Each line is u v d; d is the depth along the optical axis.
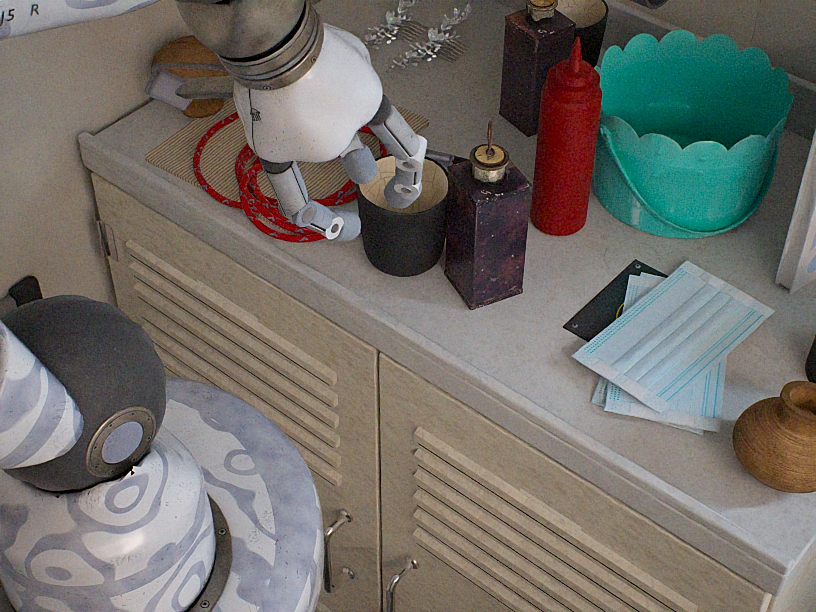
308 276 1.229
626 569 1.133
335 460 1.382
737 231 1.293
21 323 0.730
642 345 1.162
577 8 1.456
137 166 1.344
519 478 1.178
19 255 1.419
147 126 1.412
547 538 1.194
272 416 1.424
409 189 0.844
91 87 1.387
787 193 1.335
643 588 1.130
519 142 1.394
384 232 1.192
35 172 1.381
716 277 1.227
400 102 1.445
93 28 1.351
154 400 0.746
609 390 1.132
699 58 1.335
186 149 1.377
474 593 1.351
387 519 1.389
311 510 0.929
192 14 0.695
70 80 1.359
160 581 0.806
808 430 1.025
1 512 0.776
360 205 1.198
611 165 1.265
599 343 1.166
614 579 1.161
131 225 1.413
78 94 1.377
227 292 1.351
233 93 0.773
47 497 0.754
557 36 1.331
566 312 1.211
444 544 1.336
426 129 1.410
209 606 0.852
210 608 0.851
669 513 1.058
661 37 1.455
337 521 1.434
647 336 1.171
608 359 1.151
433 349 1.161
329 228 0.848
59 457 0.718
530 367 1.162
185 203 1.307
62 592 0.785
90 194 1.461
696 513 1.036
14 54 1.286
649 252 1.271
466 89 1.463
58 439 0.699
